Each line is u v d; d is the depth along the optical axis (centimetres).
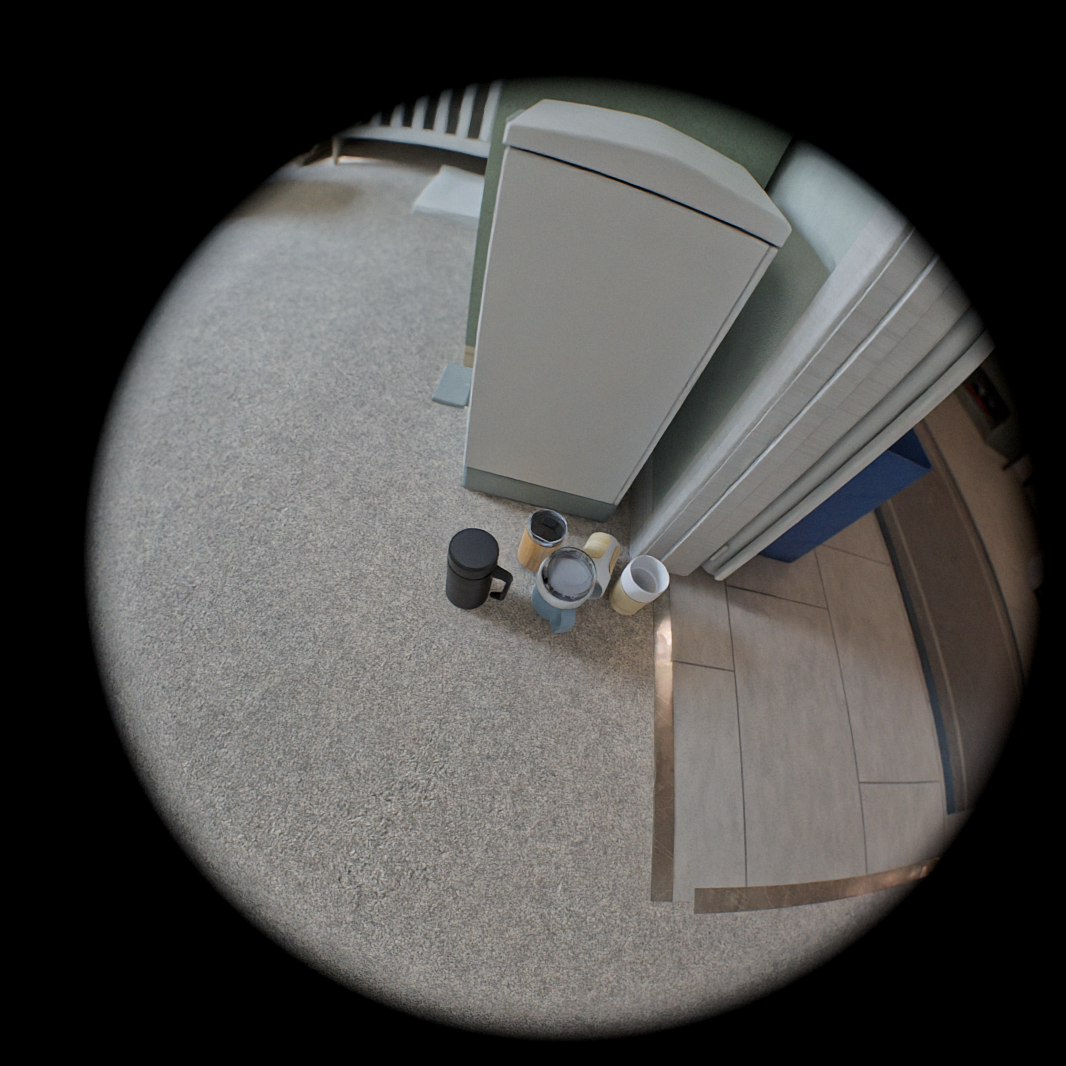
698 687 81.0
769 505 73.1
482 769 64.1
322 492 79.3
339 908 49.7
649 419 67.9
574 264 48.6
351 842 54.4
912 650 102.8
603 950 55.5
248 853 49.5
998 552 145.4
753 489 65.7
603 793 67.0
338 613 69.4
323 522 76.4
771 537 74.2
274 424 83.6
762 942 60.5
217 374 85.7
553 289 51.5
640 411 66.8
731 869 65.8
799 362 48.0
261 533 72.0
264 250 112.3
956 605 117.7
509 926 54.3
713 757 74.9
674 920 59.8
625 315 53.6
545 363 61.0
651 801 68.3
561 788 65.8
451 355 108.2
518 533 87.0
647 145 37.7
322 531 75.6
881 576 113.3
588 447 74.6
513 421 71.1
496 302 53.6
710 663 84.3
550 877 59.0
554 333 56.8
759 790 73.9
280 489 77.1
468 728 66.5
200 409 80.3
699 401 77.0
